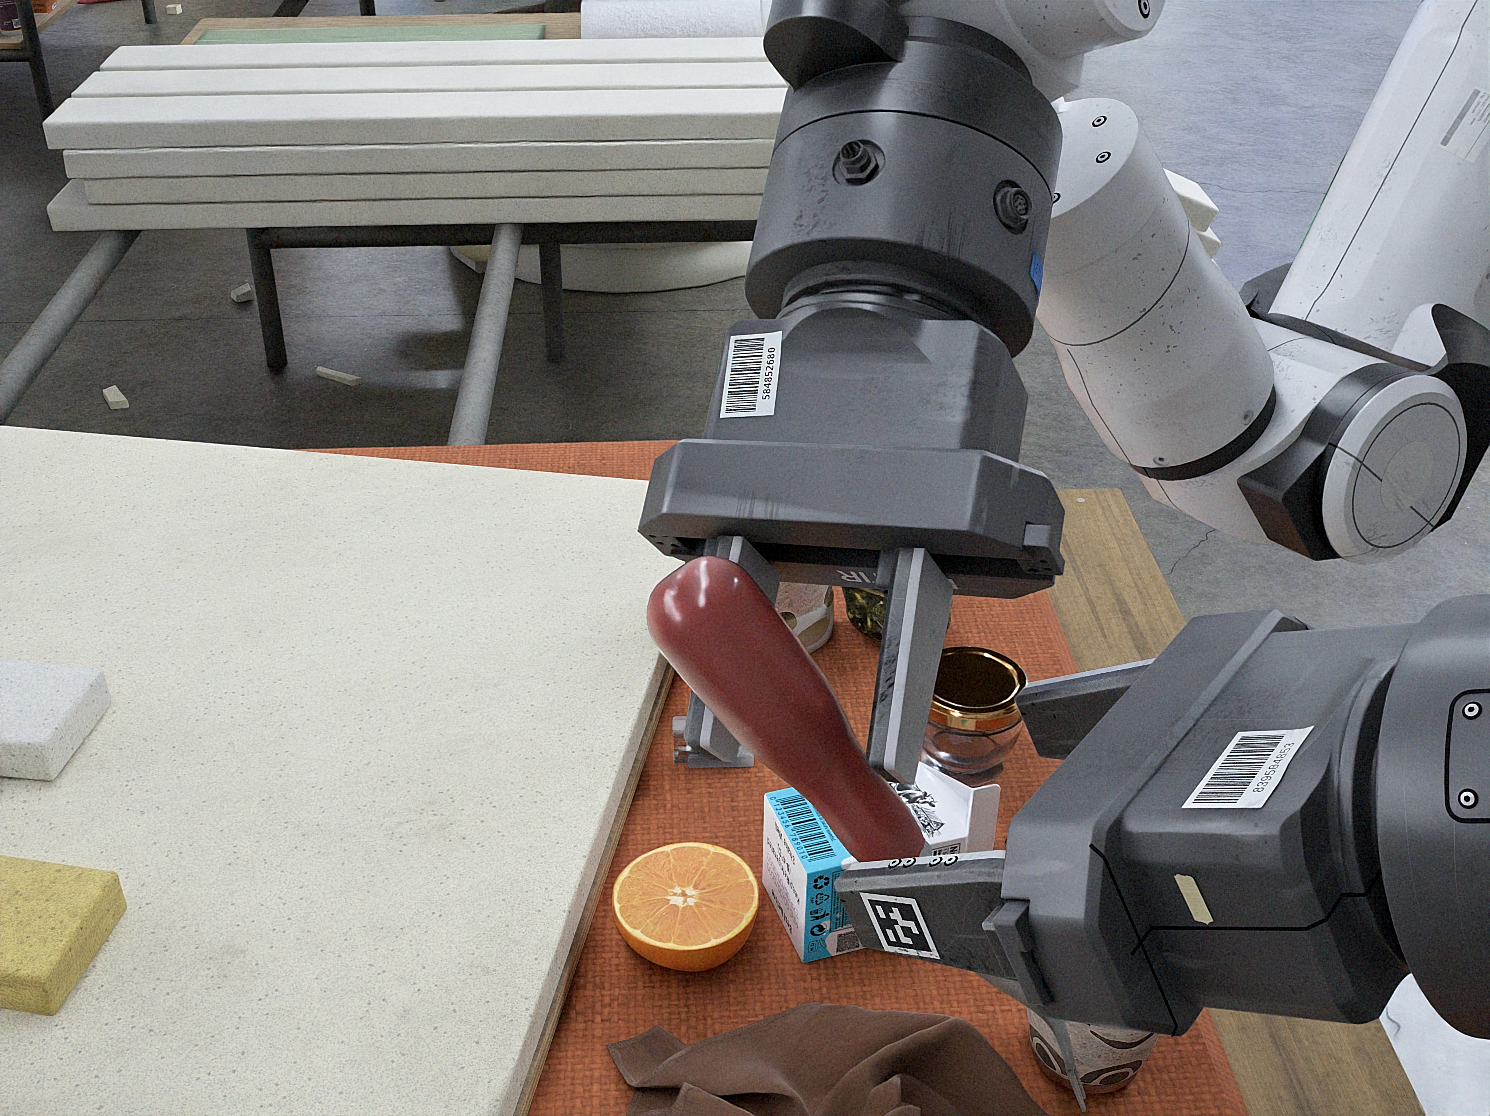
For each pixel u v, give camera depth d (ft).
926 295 1.517
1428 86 2.137
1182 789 1.097
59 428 10.207
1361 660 1.149
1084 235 1.823
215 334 11.395
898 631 1.432
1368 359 2.088
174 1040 2.294
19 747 2.729
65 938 2.353
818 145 1.539
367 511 3.528
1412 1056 6.037
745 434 1.520
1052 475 9.739
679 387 10.711
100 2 19.377
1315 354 2.117
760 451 1.498
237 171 7.577
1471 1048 6.068
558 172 7.666
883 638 1.440
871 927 1.289
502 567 3.341
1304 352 2.128
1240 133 15.267
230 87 7.877
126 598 3.240
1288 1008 1.072
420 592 3.262
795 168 1.553
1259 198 13.783
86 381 10.768
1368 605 8.576
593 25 9.645
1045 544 1.409
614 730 2.892
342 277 12.260
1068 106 1.927
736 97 7.751
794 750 1.424
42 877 2.458
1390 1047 2.589
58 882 2.450
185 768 2.798
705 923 2.521
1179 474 2.086
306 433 10.157
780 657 1.413
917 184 1.489
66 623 3.165
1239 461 2.058
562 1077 2.394
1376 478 2.032
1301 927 1.024
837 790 1.445
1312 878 1.016
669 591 1.412
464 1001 2.359
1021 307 1.541
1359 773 1.035
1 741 2.732
